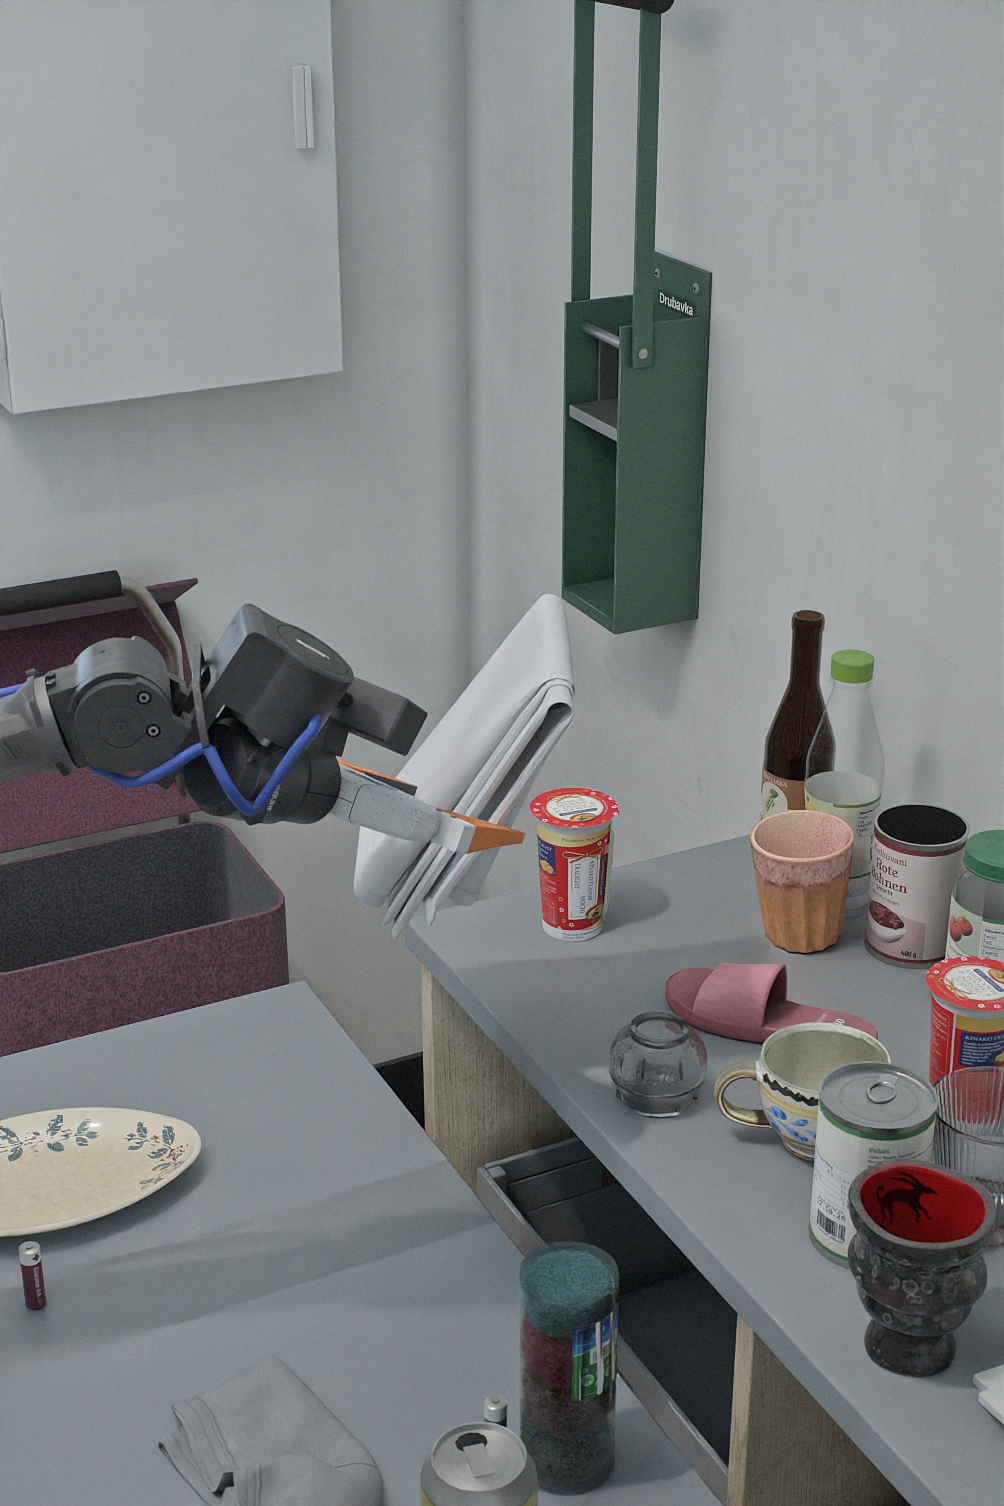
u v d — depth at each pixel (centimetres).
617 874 182.1
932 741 177.5
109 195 208.4
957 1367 126.5
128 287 212.8
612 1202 191.6
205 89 208.6
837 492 182.9
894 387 172.7
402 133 231.1
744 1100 151.6
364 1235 155.1
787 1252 136.2
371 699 127.2
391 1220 156.7
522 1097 185.6
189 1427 136.0
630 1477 133.3
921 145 163.6
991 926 157.7
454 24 229.0
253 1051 177.1
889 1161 126.8
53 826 230.4
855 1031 147.1
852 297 175.4
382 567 250.9
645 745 224.0
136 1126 164.6
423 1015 179.1
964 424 165.5
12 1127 164.0
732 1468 142.4
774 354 187.5
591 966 168.3
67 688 119.7
